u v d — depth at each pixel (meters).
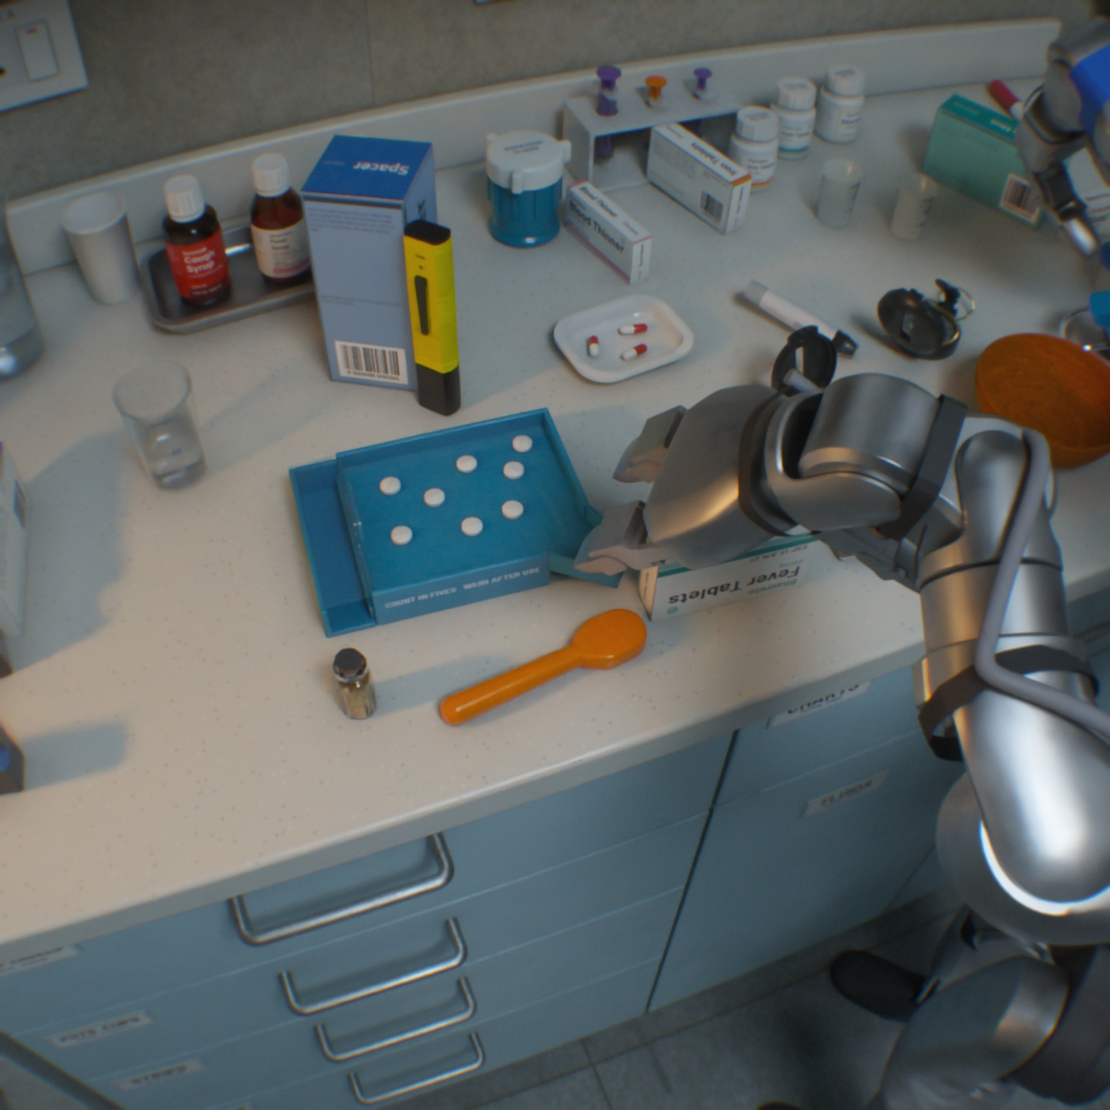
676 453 0.544
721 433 0.521
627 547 0.564
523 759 0.657
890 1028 1.418
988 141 0.952
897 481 0.433
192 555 0.740
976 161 0.973
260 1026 0.885
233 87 0.883
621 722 0.673
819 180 1.010
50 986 0.691
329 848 0.628
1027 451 0.437
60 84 0.807
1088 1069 0.733
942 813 0.441
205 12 0.821
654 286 0.909
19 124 0.828
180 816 0.629
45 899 0.594
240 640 0.702
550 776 0.658
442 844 0.699
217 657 0.694
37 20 0.759
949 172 1.000
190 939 0.706
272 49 0.870
